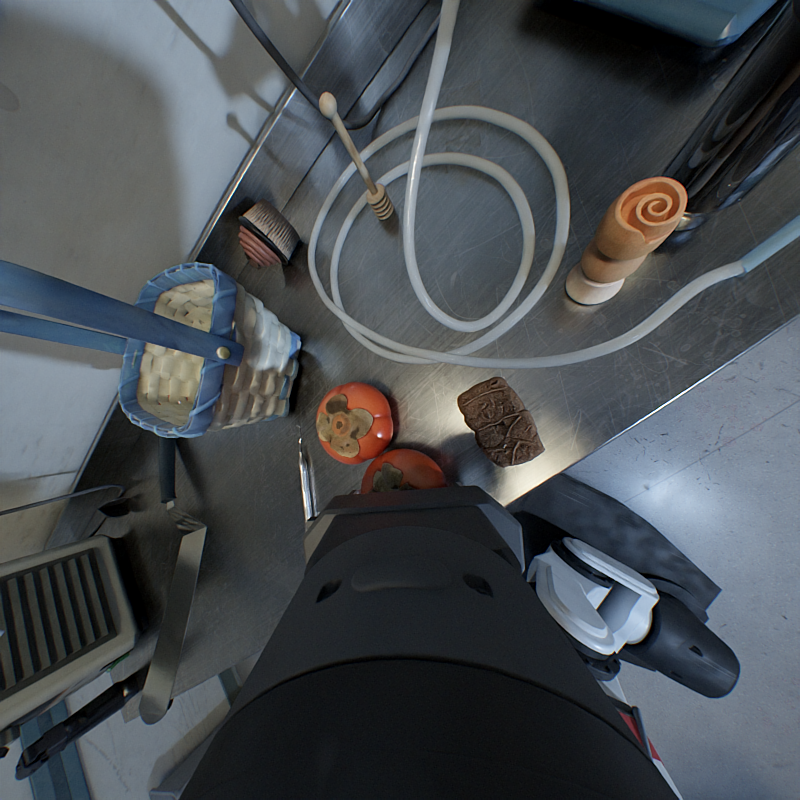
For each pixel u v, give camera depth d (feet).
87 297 0.405
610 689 1.012
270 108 0.854
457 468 0.743
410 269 0.639
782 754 2.045
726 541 2.304
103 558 1.536
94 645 1.282
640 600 1.779
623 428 0.580
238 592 1.153
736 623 2.245
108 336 0.867
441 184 0.782
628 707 0.952
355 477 0.892
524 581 0.228
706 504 2.376
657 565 2.130
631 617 1.783
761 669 2.151
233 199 0.948
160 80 0.675
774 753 2.069
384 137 0.844
